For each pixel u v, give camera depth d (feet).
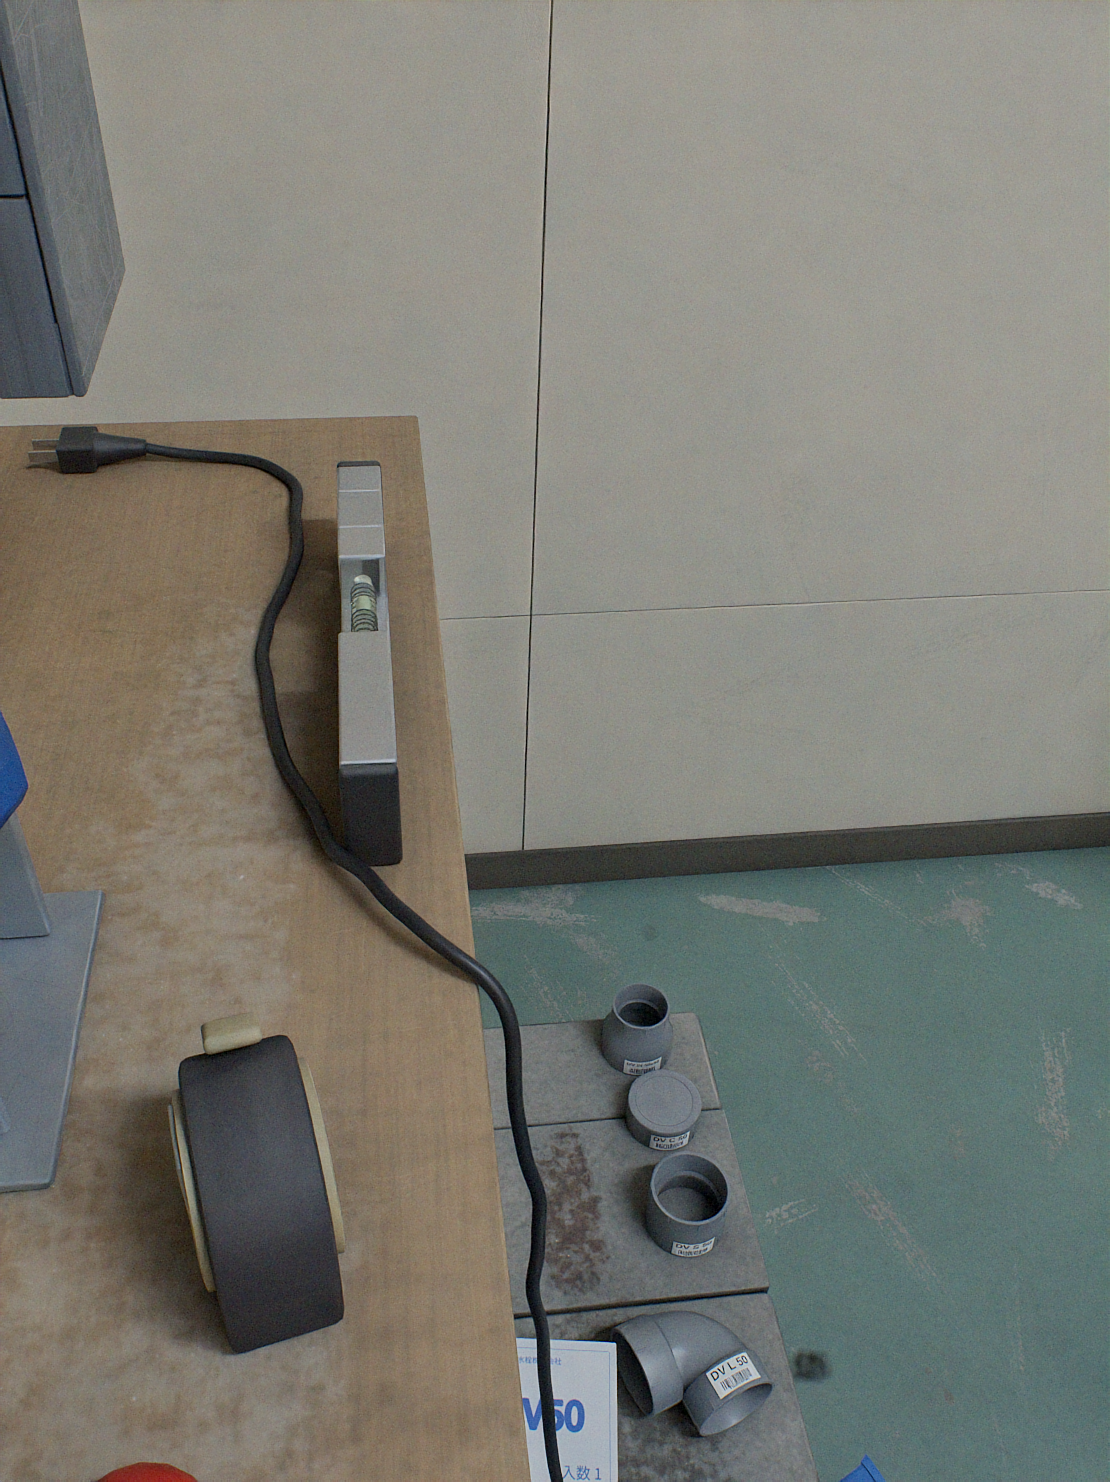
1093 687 4.844
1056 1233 4.097
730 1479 3.127
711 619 4.408
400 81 3.189
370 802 1.555
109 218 1.578
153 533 2.202
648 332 3.700
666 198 3.457
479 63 3.184
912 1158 4.281
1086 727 4.979
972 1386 3.728
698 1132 3.846
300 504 2.261
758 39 3.228
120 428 2.478
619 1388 3.278
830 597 4.409
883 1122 4.381
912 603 4.471
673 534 4.162
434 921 1.568
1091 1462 3.583
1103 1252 4.054
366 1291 1.218
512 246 3.490
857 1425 3.635
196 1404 1.136
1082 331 3.869
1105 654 4.741
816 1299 3.907
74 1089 1.373
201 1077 1.141
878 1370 3.753
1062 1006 4.782
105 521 2.225
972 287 3.733
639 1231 3.602
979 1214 4.137
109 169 3.238
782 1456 3.170
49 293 1.329
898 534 4.272
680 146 3.373
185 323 3.516
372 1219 1.273
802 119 3.367
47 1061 1.379
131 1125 1.343
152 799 1.711
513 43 3.164
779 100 3.329
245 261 3.428
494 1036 4.082
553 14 3.134
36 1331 1.179
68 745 1.786
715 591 4.332
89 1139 1.329
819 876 5.240
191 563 2.137
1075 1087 4.515
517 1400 1.149
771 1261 3.993
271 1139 1.101
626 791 4.896
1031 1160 4.291
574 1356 2.948
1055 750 5.042
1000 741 4.971
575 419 3.851
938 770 5.033
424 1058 1.418
